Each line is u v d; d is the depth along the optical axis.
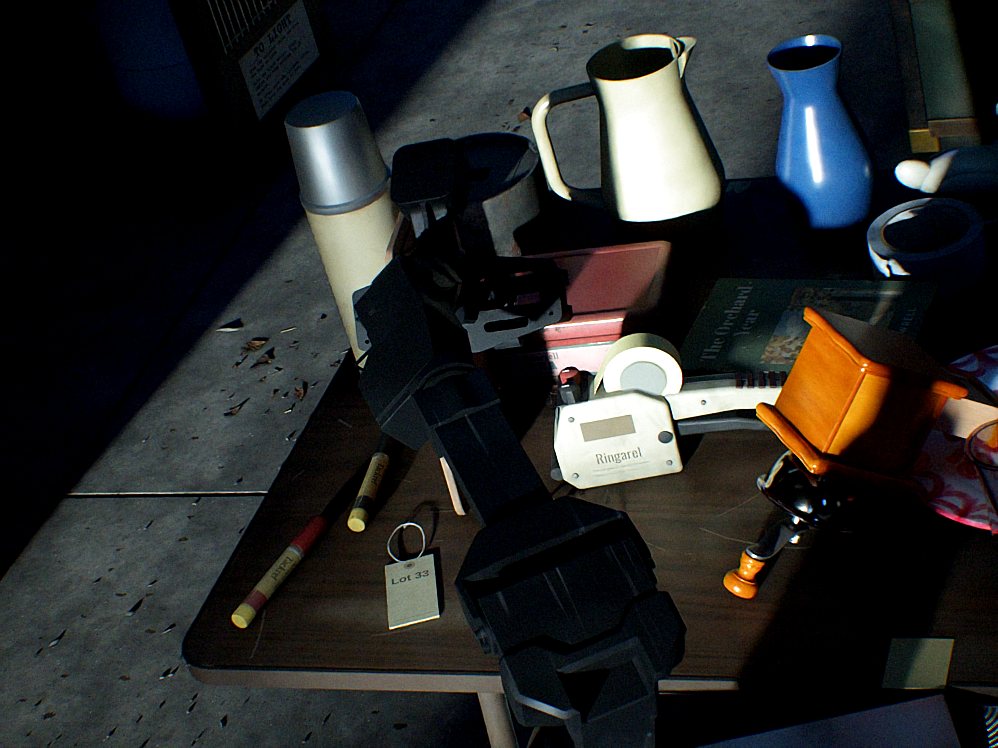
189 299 3.993
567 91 2.197
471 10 4.720
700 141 2.208
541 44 4.500
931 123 3.722
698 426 1.954
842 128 2.143
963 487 1.832
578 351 2.105
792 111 2.144
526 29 4.575
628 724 1.176
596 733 1.169
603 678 1.163
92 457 3.636
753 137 3.973
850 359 1.751
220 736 2.986
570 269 2.166
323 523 2.016
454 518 1.997
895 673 1.697
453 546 1.963
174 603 3.255
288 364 3.725
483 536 1.218
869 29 4.205
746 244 2.257
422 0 4.825
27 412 3.804
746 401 1.933
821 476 1.801
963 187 2.148
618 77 2.237
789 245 2.236
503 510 1.238
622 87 2.154
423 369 1.331
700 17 4.423
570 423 1.943
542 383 2.137
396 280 1.397
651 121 2.175
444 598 1.907
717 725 1.764
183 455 3.574
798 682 1.715
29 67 4.406
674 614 1.158
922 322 2.016
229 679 1.905
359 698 2.980
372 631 1.894
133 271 4.129
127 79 4.340
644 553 1.187
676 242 2.239
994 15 3.575
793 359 2.018
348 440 2.141
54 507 3.542
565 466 1.970
